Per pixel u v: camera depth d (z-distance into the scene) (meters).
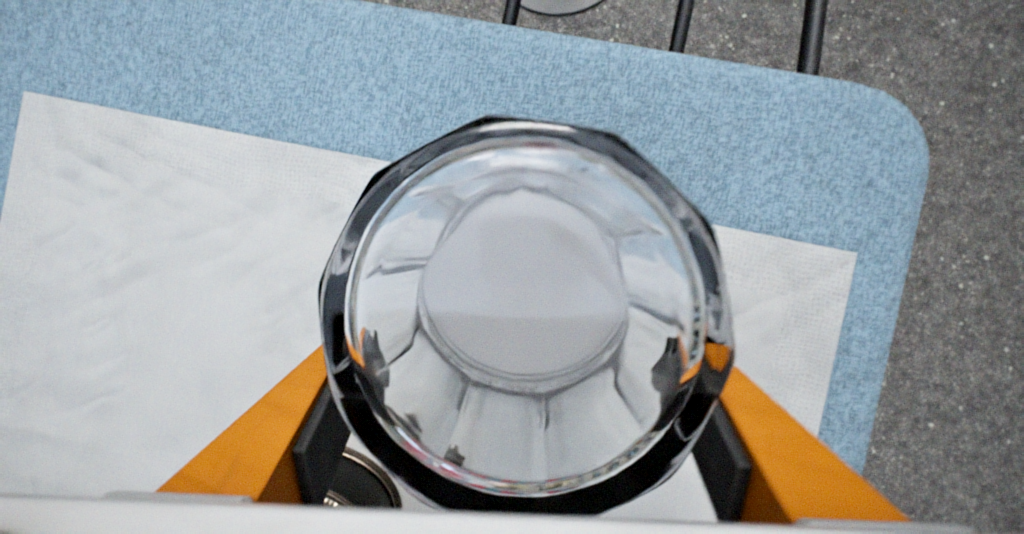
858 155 0.178
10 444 0.208
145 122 0.202
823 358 0.179
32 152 0.207
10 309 0.208
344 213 0.194
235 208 0.199
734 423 0.079
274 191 0.197
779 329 0.180
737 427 0.078
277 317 0.197
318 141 0.196
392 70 0.193
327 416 0.086
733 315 0.181
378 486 0.185
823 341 0.179
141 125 0.202
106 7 0.204
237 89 0.199
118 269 0.203
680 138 0.183
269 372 0.198
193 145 0.200
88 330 0.205
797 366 0.179
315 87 0.196
